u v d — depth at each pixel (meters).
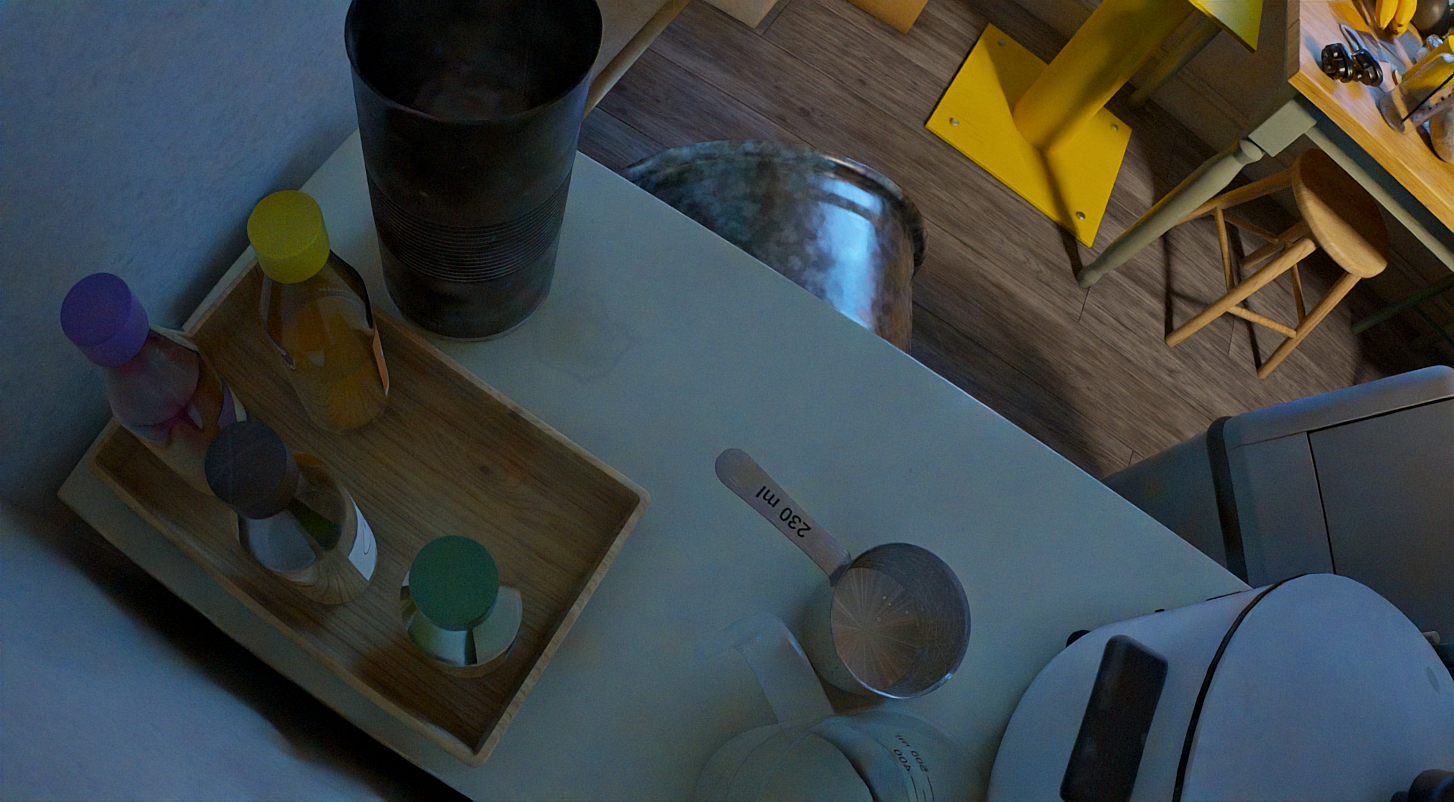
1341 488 0.797
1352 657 0.326
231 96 0.408
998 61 1.939
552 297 0.497
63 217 0.331
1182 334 1.737
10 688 0.165
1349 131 1.099
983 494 0.525
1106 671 0.348
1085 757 0.328
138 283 0.416
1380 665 0.328
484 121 0.296
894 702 0.463
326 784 0.316
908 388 0.538
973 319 1.649
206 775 0.213
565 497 0.451
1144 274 1.833
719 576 0.464
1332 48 1.066
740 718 0.439
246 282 0.419
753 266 0.540
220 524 0.397
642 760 0.419
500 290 0.426
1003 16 2.034
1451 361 2.130
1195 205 1.428
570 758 0.410
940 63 1.896
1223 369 1.803
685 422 0.491
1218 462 0.904
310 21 0.436
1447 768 0.309
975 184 1.781
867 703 0.459
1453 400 0.746
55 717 0.169
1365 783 0.293
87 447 0.439
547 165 0.349
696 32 1.734
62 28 0.273
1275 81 1.848
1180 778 0.303
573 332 0.493
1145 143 2.010
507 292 0.433
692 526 0.471
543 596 0.430
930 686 0.421
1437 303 2.018
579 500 0.452
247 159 0.458
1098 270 1.697
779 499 0.434
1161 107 2.088
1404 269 2.007
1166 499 0.995
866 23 1.880
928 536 0.505
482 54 0.396
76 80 0.295
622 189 0.536
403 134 0.305
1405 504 0.751
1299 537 0.812
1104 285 1.783
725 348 0.514
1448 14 1.252
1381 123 1.103
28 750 0.143
